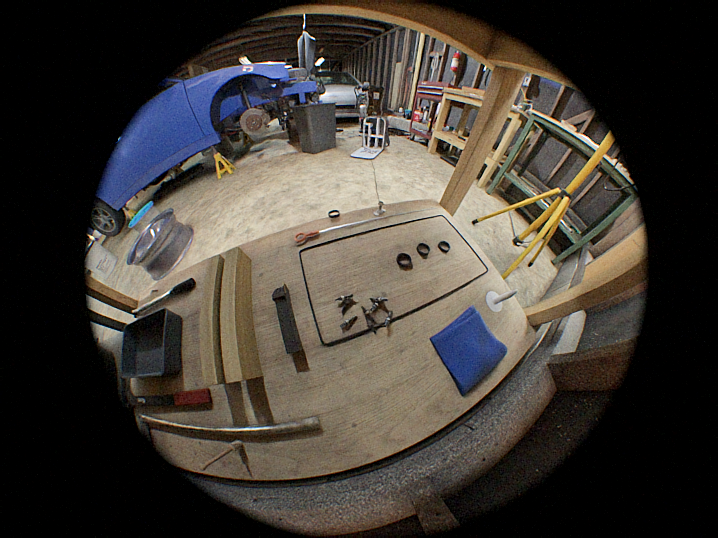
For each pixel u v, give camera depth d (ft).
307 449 0.514
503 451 0.363
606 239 1.052
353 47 6.930
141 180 1.695
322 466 0.459
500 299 0.970
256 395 0.650
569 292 0.668
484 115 0.711
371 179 3.238
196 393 0.520
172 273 1.724
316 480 0.443
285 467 0.418
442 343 0.878
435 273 1.172
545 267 2.246
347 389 0.738
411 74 5.521
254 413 0.585
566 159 2.152
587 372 0.309
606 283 0.328
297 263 1.157
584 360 0.352
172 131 1.500
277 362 0.781
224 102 2.159
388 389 0.747
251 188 3.054
